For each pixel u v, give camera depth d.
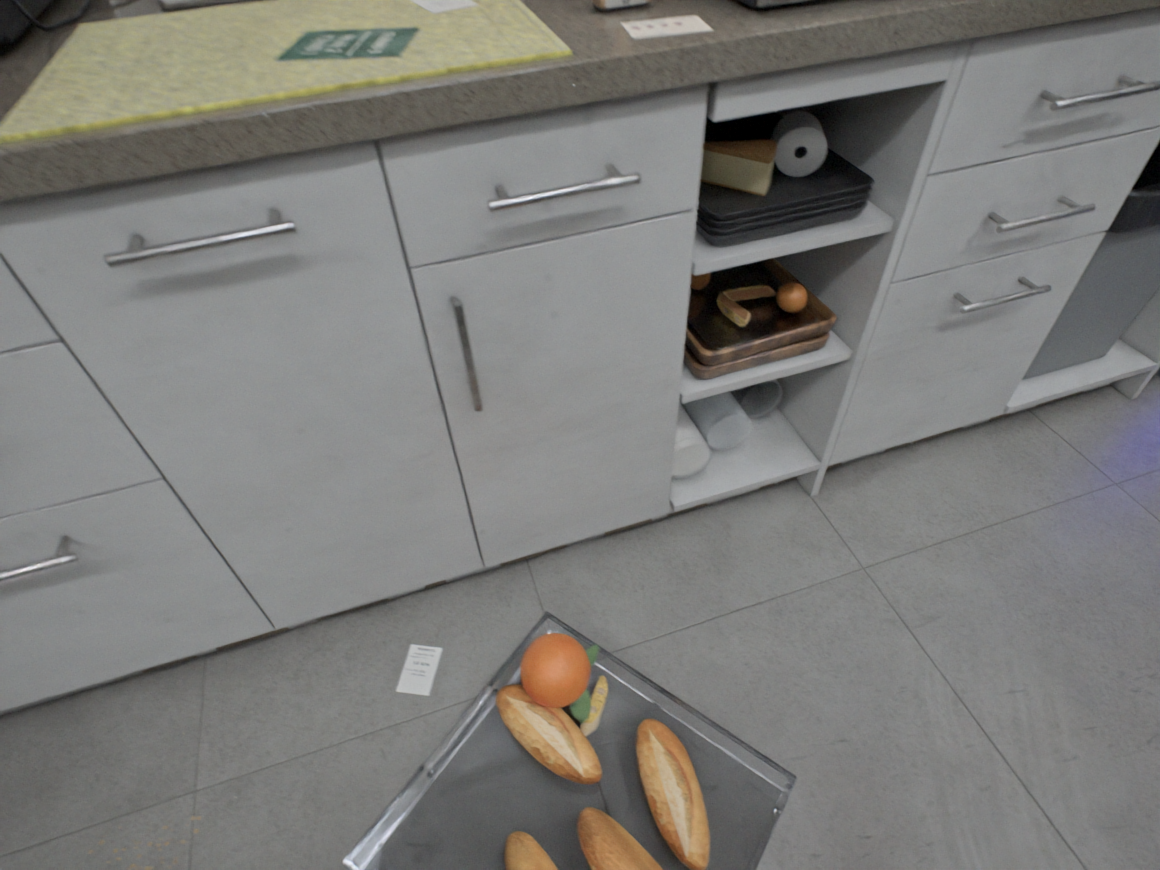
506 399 0.934
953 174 0.913
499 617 1.221
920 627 1.171
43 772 1.065
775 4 0.723
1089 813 0.960
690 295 1.185
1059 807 0.967
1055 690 1.084
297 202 0.669
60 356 0.698
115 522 0.866
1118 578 1.220
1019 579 1.227
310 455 0.892
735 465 1.311
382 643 1.195
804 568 1.264
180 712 1.124
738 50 0.684
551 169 0.728
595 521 1.199
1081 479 1.383
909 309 1.076
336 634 1.212
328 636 1.210
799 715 1.074
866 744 1.039
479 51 0.667
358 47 0.691
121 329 0.699
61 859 0.978
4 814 1.024
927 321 1.111
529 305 0.840
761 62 0.700
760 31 0.685
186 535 0.919
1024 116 0.884
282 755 1.067
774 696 1.098
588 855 0.903
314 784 1.034
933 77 0.801
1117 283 1.289
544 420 0.986
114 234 0.636
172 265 0.672
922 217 0.949
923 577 1.239
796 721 1.068
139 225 0.638
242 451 0.853
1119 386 1.554
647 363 0.973
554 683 0.993
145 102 0.606
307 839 0.982
